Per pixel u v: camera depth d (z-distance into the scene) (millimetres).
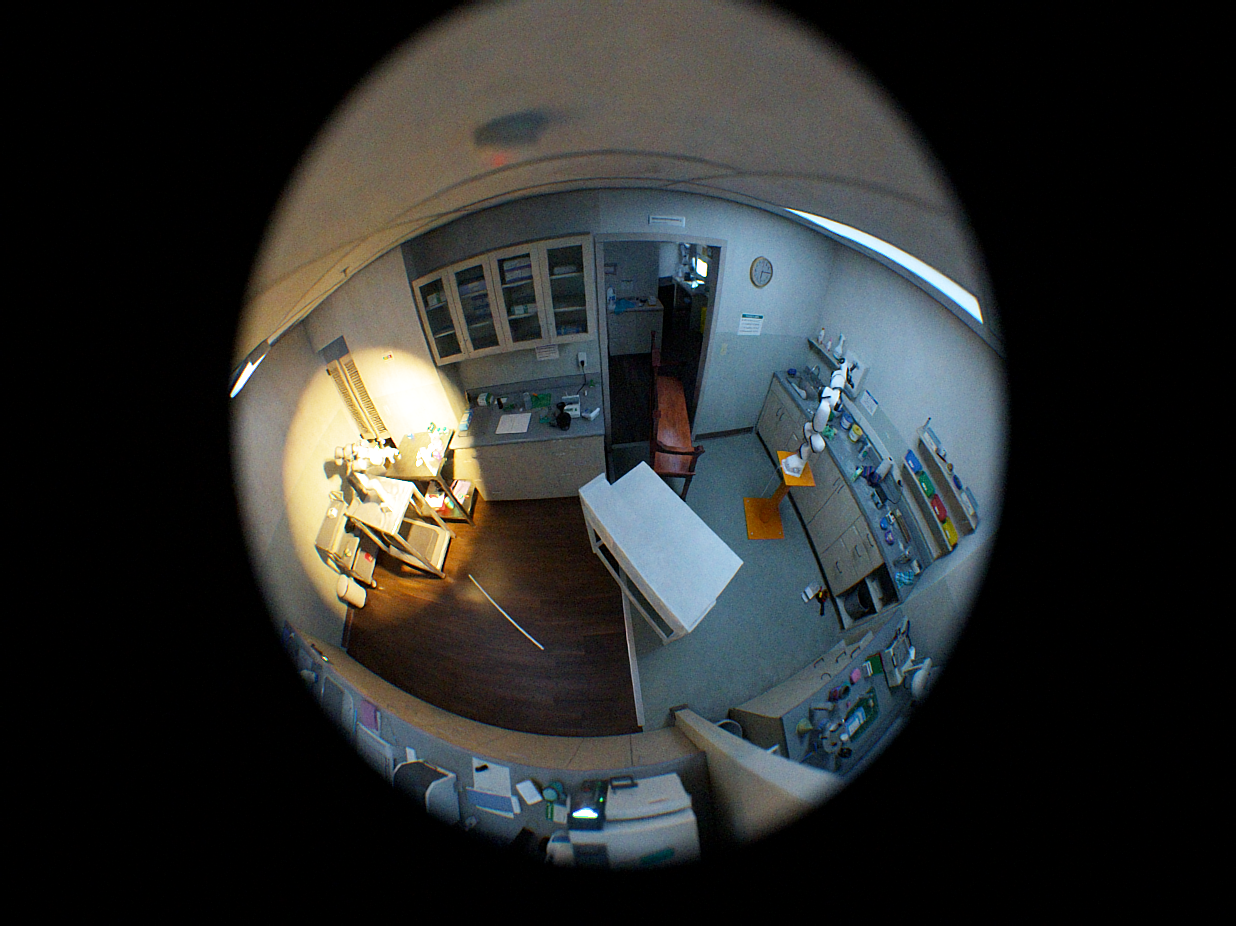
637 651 1565
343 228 202
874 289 1321
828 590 1565
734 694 1194
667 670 1434
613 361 4441
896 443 1272
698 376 2649
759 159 326
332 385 1528
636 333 4183
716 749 453
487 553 2114
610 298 4017
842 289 1755
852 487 1451
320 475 1255
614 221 1600
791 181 396
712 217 1610
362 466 1153
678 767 489
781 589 1759
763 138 215
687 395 3752
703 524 1574
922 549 791
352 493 1759
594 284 1883
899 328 1120
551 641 1606
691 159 466
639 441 3142
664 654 1533
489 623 1639
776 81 76
